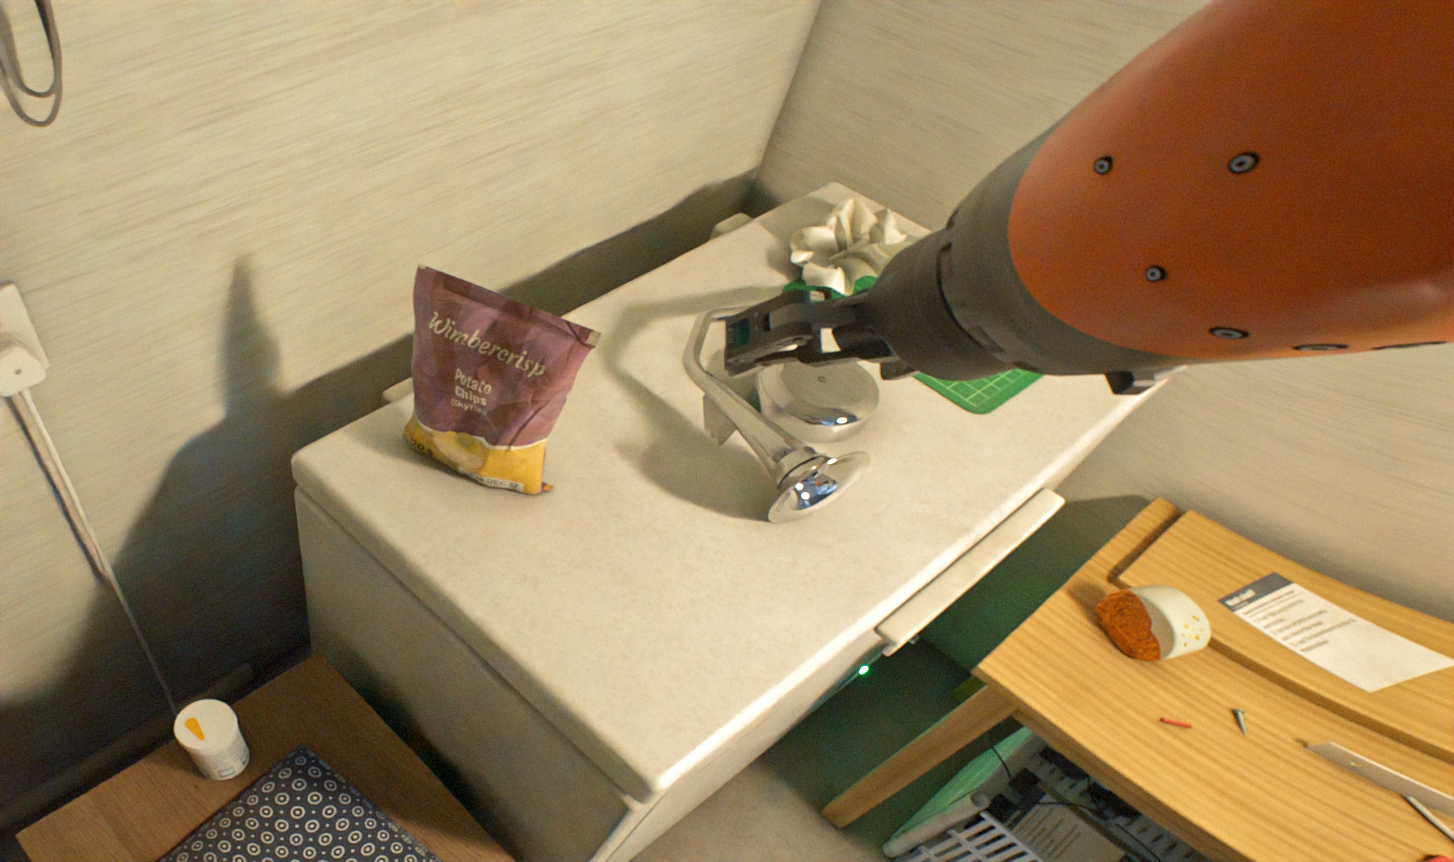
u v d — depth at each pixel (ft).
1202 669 3.815
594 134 4.087
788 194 5.126
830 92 4.602
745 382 3.746
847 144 4.694
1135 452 4.409
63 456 3.556
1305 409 3.824
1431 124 0.716
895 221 4.420
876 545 3.259
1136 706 3.710
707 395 3.460
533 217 4.256
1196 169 0.815
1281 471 3.997
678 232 5.158
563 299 4.934
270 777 3.902
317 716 4.101
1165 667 3.820
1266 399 3.888
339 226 3.556
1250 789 3.507
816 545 3.258
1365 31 0.733
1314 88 0.748
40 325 3.064
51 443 3.356
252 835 3.724
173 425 3.799
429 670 3.649
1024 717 3.915
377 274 3.887
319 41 2.921
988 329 1.179
